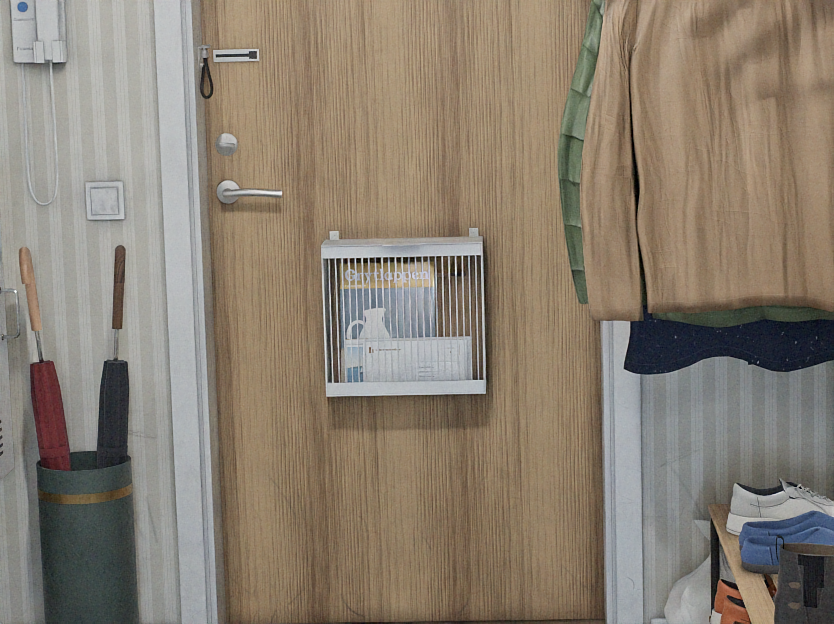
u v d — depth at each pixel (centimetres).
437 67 464.9
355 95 466.5
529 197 468.2
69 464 451.0
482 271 459.8
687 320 382.0
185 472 465.2
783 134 361.7
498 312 472.3
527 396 474.9
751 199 363.7
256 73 466.7
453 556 481.0
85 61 453.9
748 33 358.9
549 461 476.9
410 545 481.1
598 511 478.1
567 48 463.1
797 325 400.2
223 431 479.0
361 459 478.6
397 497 479.5
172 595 470.6
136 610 454.9
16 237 460.2
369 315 470.9
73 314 462.2
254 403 477.7
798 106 361.7
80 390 464.6
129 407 464.7
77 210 458.7
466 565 481.2
